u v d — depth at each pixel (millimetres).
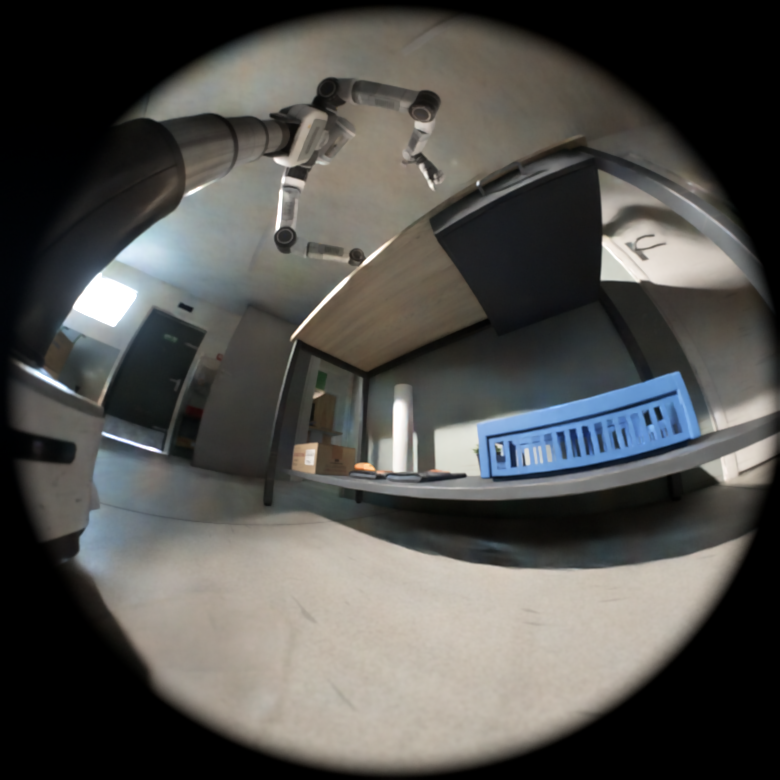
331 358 1201
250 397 1856
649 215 323
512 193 287
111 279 1058
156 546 150
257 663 58
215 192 1048
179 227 1215
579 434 245
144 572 86
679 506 167
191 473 953
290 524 516
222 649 56
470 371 913
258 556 268
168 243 1325
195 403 2126
